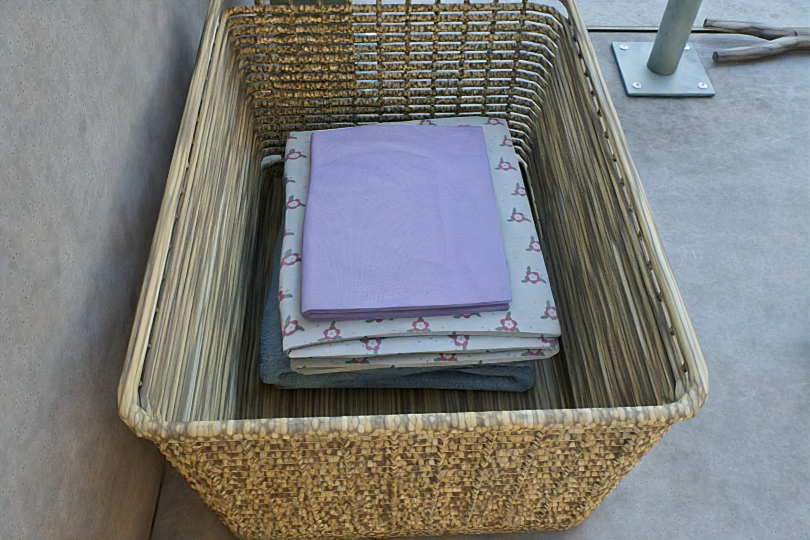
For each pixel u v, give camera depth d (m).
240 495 0.483
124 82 0.527
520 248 0.638
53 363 0.419
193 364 0.521
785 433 0.650
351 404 0.653
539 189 0.764
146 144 0.574
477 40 0.717
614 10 1.084
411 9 0.688
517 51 0.732
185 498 0.605
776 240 0.798
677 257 0.781
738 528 0.595
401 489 0.487
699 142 0.901
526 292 0.608
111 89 0.503
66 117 0.434
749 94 0.964
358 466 0.441
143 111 0.567
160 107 0.609
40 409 0.403
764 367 0.694
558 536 0.589
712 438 0.646
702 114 0.936
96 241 0.479
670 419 0.395
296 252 0.632
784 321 0.729
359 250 0.614
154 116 0.593
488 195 0.658
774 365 0.695
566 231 0.667
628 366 0.513
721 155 0.886
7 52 0.368
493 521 0.565
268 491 0.474
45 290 0.409
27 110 0.388
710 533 0.592
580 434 0.420
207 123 0.591
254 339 0.696
